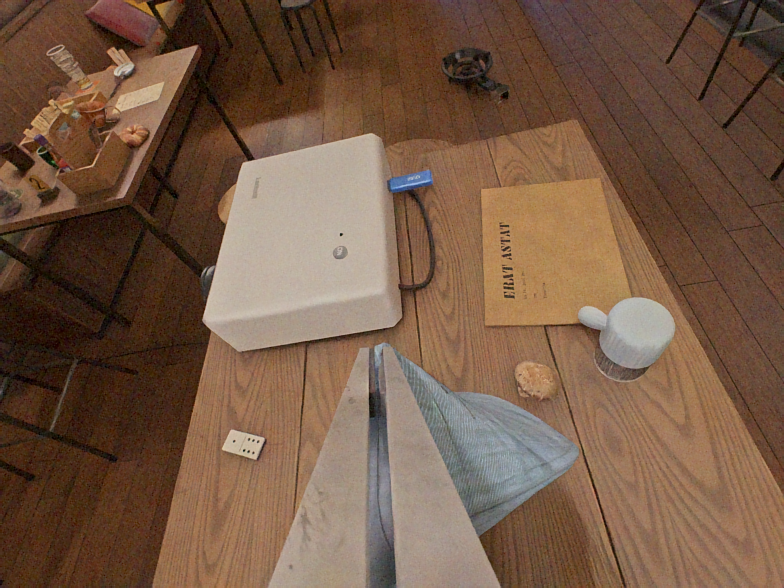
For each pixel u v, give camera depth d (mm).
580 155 612
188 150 2840
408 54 2938
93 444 1676
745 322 1397
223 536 417
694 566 328
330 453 94
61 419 1781
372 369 137
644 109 2095
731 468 359
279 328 475
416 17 3245
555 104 2270
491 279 518
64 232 1863
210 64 3519
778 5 1896
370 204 505
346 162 563
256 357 532
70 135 1280
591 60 2428
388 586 157
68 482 1603
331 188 539
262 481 440
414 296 536
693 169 1812
